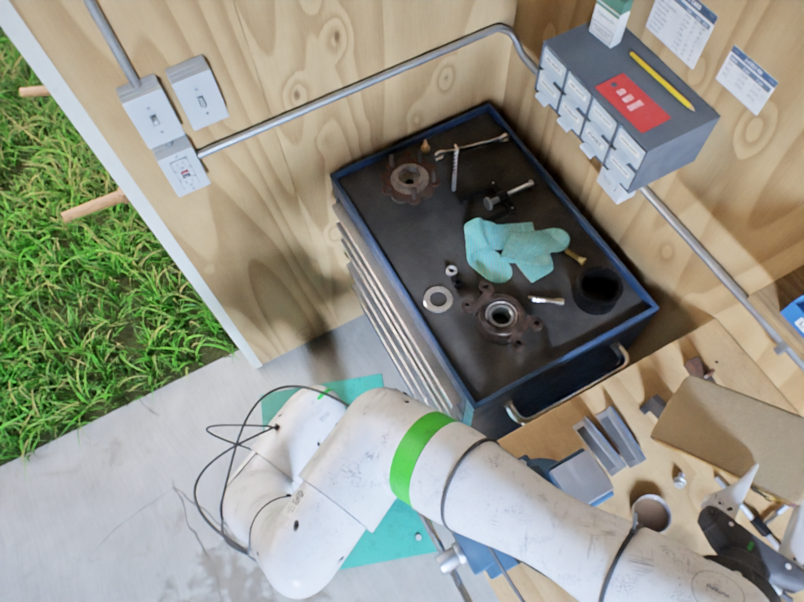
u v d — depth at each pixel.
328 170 1.516
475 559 0.942
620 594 0.582
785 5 0.811
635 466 1.110
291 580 0.726
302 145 1.401
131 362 2.141
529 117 1.548
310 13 1.134
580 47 1.074
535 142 1.578
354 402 0.836
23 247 2.441
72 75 1.010
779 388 1.160
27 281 2.353
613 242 1.456
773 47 0.854
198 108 1.127
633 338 1.419
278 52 1.168
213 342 2.251
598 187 1.408
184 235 1.452
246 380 2.181
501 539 0.675
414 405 0.802
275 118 1.281
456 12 1.304
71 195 2.550
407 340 1.440
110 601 1.879
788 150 0.907
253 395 2.155
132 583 1.899
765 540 1.045
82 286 2.348
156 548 1.941
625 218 1.366
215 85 1.105
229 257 1.603
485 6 1.331
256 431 2.096
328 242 1.772
